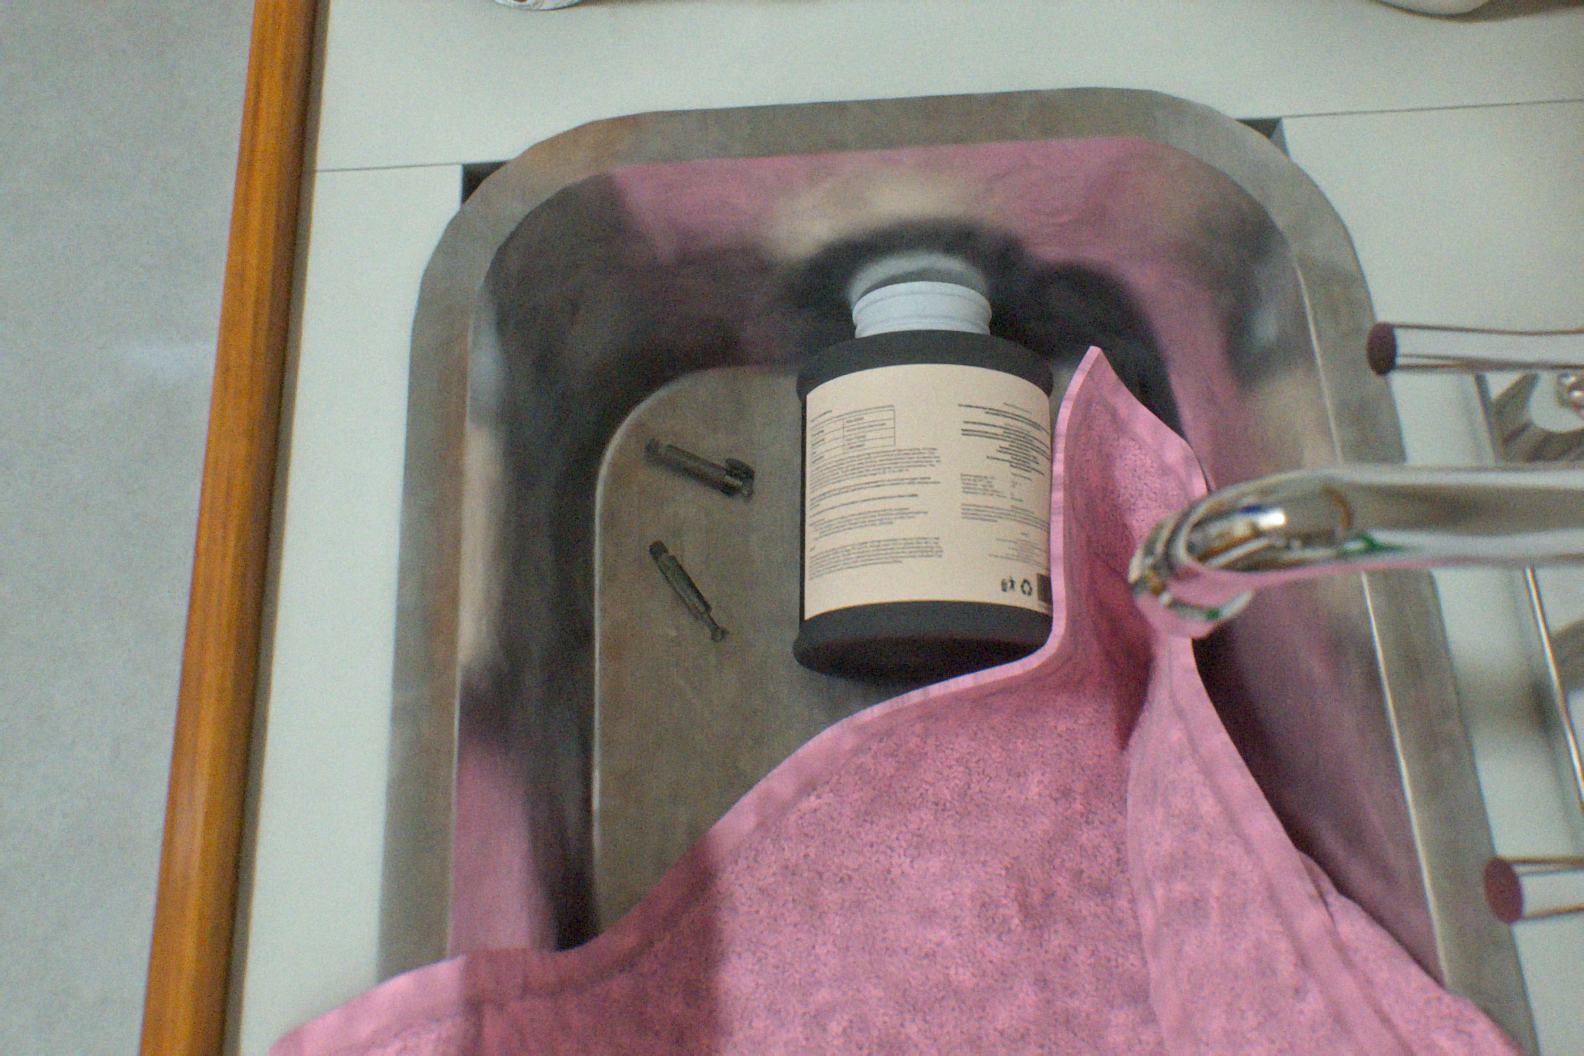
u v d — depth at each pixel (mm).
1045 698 500
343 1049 367
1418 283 452
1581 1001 374
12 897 1198
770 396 593
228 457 423
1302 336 448
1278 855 412
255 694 410
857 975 479
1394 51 485
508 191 466
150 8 1537
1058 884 501
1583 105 476
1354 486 268
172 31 1525
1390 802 399
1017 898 490
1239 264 483
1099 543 549
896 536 481
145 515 1322
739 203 493
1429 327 367
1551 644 397
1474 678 406
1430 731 396
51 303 1406
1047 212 507
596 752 539
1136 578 305
